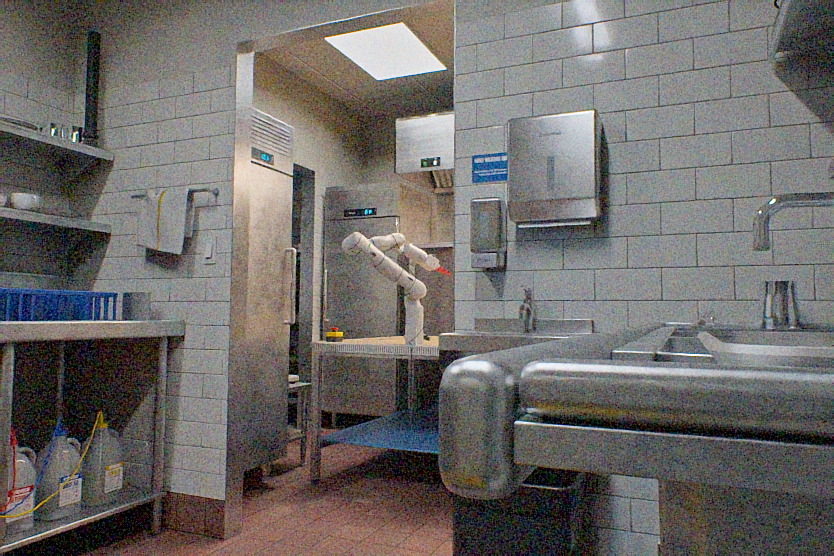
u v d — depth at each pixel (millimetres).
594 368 194
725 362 253
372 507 2968
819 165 1778
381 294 4824
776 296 1659
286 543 2494
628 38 2009
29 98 2835
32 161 2843
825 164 1772
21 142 2684
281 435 3315
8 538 2069
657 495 1896
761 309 1687
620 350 478
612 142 2010
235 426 2598
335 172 5338
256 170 3156
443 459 211
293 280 3349
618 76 2015
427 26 3993
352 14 2433
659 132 1954
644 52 1987
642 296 1946
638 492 1917
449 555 2385
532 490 1701
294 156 4773
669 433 182
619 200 1990
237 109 2643
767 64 1845
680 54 1943
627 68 2005
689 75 1929
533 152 1977
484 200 2071
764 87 1845
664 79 1958
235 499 2591
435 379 5053
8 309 2080
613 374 190
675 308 1906
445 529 2670
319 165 5102
